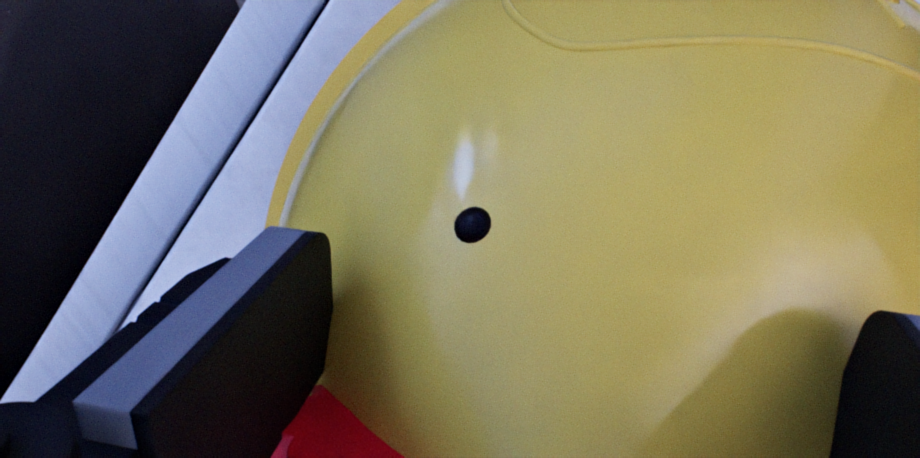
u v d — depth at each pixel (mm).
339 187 98
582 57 86
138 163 634
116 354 61
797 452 76
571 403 68
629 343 71
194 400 55
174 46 622
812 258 77
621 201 76
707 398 71
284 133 214
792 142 80
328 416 81
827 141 82
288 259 72
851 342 78
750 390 73
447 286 77
